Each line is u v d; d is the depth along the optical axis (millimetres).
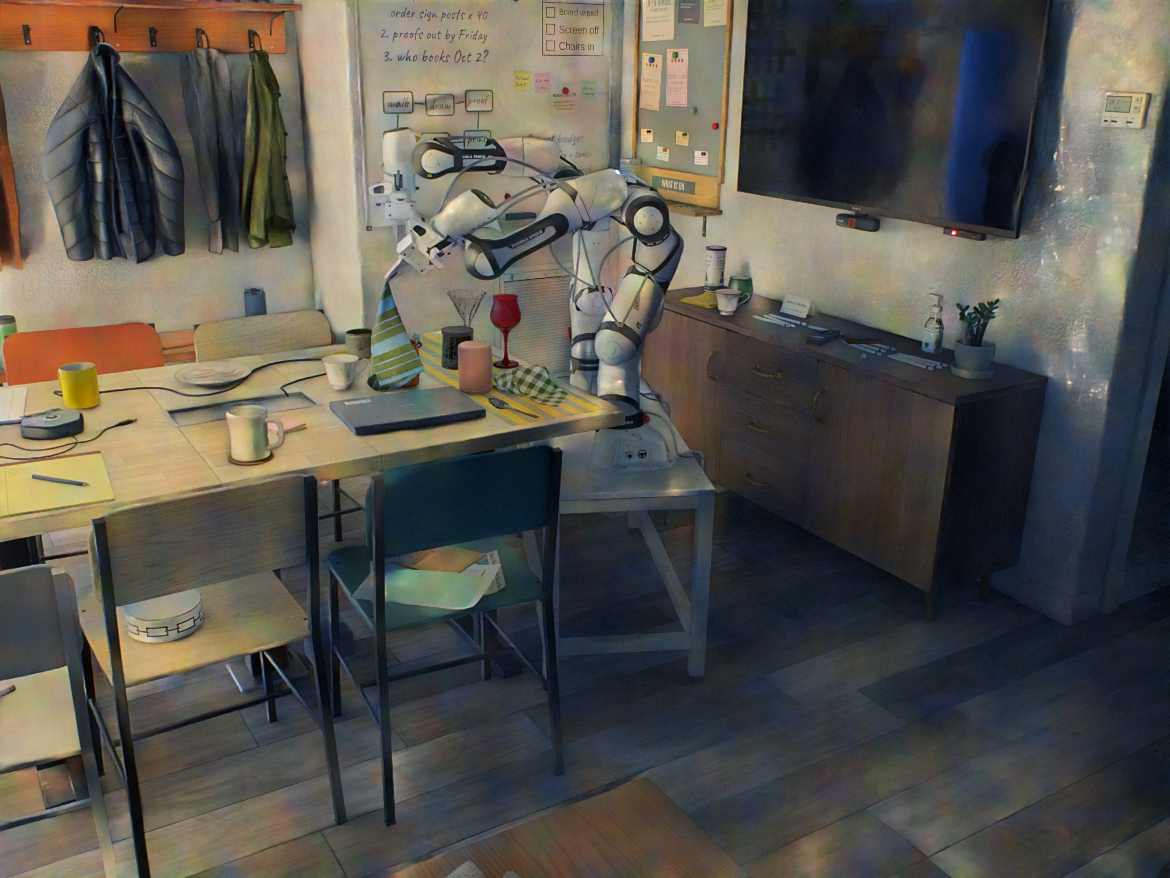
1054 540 3223
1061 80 2964
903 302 3567
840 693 2866
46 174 4023
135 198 4222
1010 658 3044
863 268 3692
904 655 3052
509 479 2256
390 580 2452
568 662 2993
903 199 3383
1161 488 4272
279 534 2119
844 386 3274
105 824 1900
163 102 4319
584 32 4532
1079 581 3196
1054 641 3136
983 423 3016
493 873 1160
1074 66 2925
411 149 3060
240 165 4542
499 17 4320
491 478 2235
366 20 4054
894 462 3151
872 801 2451
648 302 2698
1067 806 2445
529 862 1177
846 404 3279
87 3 3860
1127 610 3318
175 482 2216
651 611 3272
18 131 4088
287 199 4520
